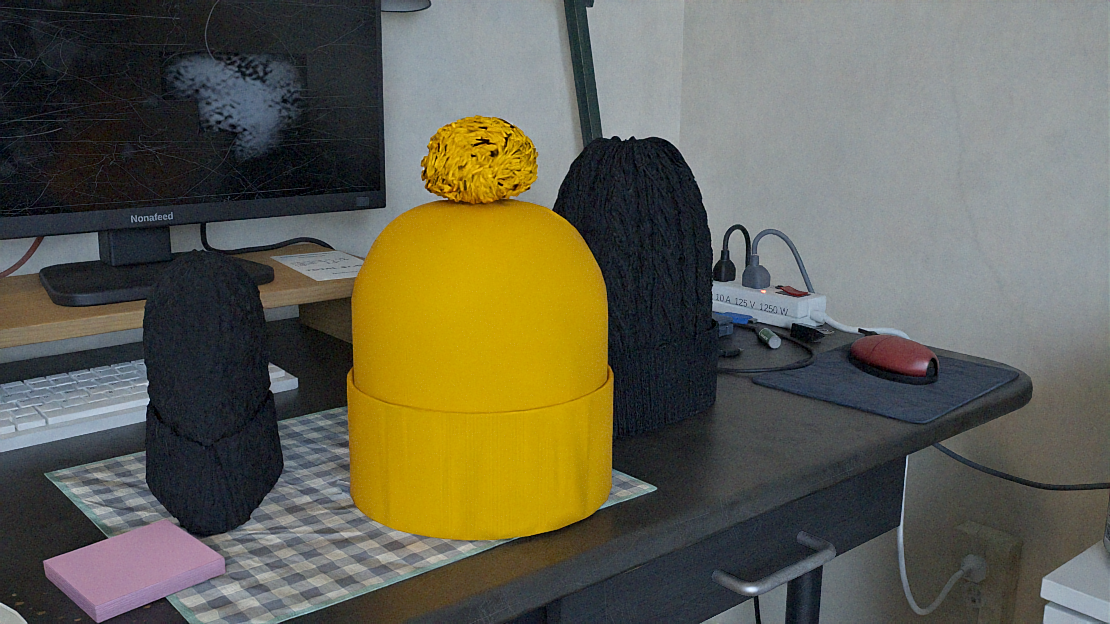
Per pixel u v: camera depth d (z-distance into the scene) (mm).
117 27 930
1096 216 1197
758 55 1530
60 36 903
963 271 1332
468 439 646
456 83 1378
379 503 681
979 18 1269
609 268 824
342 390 976
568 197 831
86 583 586
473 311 636
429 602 590
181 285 693
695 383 906
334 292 1009
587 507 695
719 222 1632
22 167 904
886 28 1366
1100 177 1188
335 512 706
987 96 1275
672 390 881
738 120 1575
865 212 1429
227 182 1019
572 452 674
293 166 1058
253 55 1011
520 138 682
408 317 645
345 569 626
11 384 912
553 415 658
